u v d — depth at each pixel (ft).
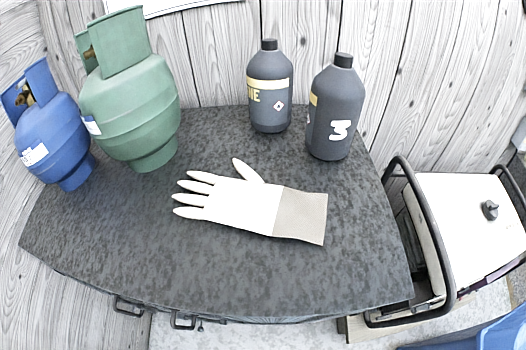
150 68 0.886
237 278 0.873
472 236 1.294
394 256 0.896
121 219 1.067
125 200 1.160
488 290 2.719
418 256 1.780
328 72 0.963
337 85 0.942
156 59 0.943
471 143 2.009
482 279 1.317
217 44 1.419
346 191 1.178
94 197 1.176
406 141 2.125
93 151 1.532
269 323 2.909
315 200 1.068
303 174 1.271
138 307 1.143
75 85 1.482
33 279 0.954
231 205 1.056
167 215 1.092
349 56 0.887
